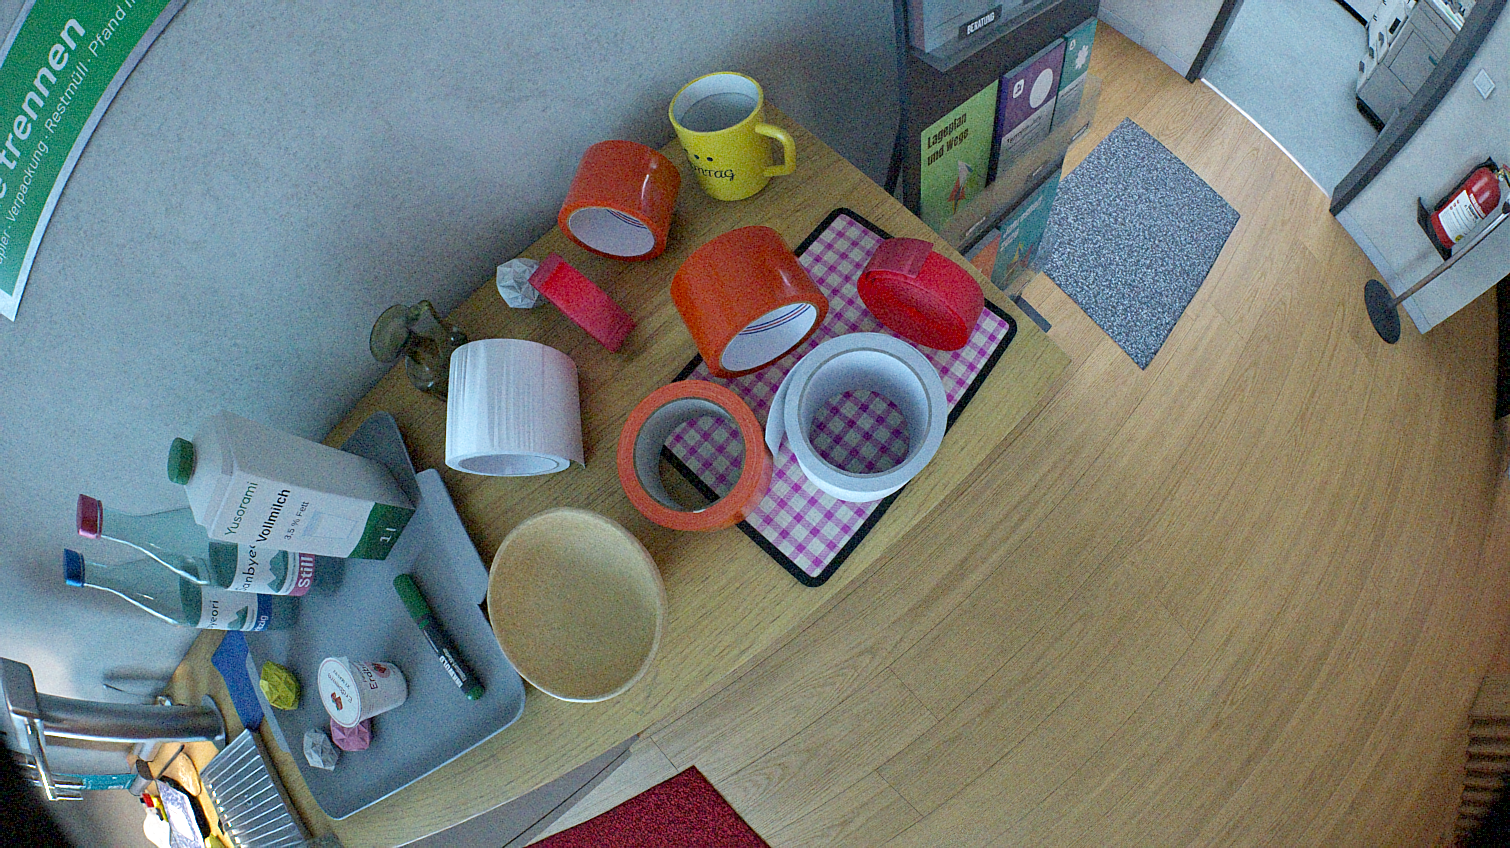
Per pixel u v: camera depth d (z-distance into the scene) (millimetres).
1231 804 664
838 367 338
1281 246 1326
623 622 319
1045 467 1215
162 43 129
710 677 328
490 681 334
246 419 265
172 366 254
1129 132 1588
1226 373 1209
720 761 1026
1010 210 837
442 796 289
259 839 248
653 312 451
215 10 150
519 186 445
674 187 438
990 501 1206
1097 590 1065
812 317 383
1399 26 951
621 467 344
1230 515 1052
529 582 319
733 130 397
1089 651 1005
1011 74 543
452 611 361
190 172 198
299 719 314
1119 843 728
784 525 363
